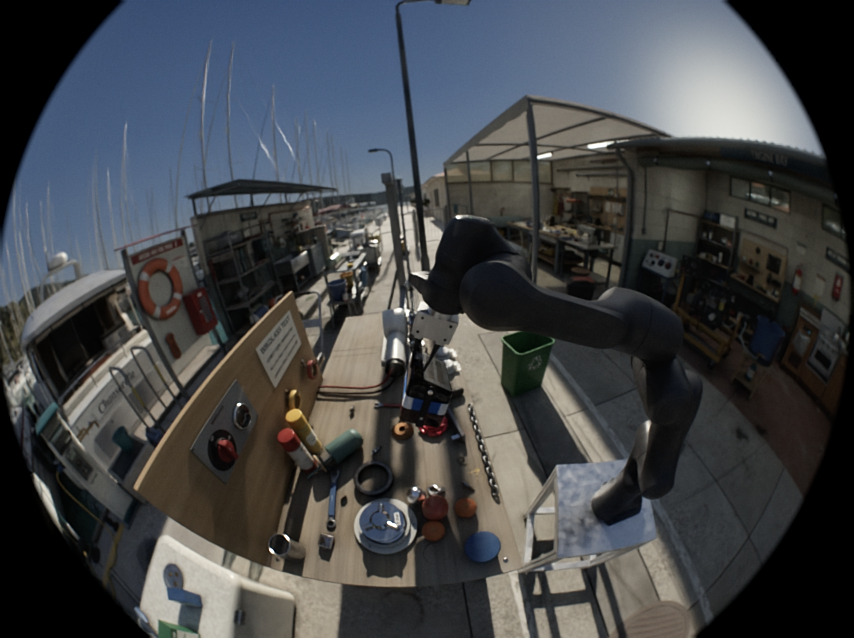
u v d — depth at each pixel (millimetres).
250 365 619
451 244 389
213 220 2809
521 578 651
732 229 1584
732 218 1549
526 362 1776
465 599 598
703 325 1599
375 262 5869
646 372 320
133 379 1624
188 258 2270
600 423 1475
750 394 784
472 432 828
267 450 587
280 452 653
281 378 788
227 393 485
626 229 2488
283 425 723
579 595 433
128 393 1467
